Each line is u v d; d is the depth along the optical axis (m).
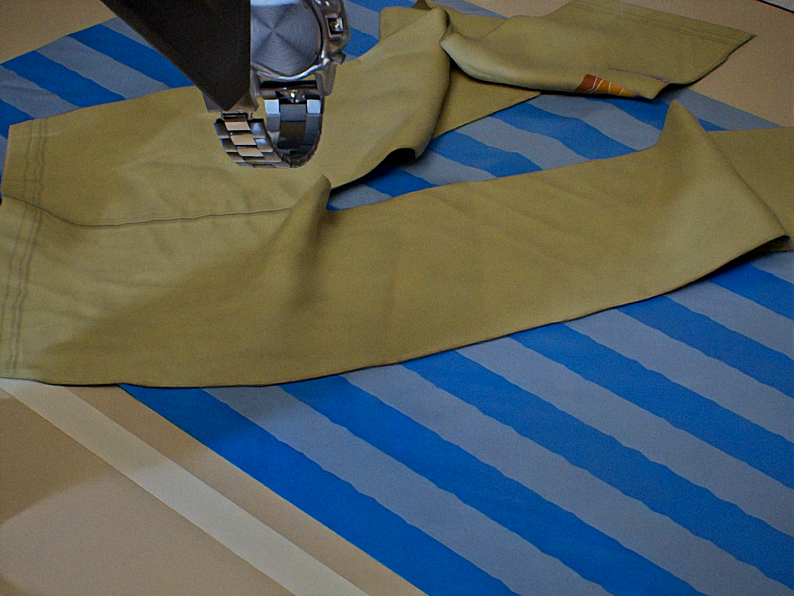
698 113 1.175
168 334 0.995
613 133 1.158
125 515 0.887
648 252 1.044
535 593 0.828
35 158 1.164
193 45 0.654
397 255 1.053
